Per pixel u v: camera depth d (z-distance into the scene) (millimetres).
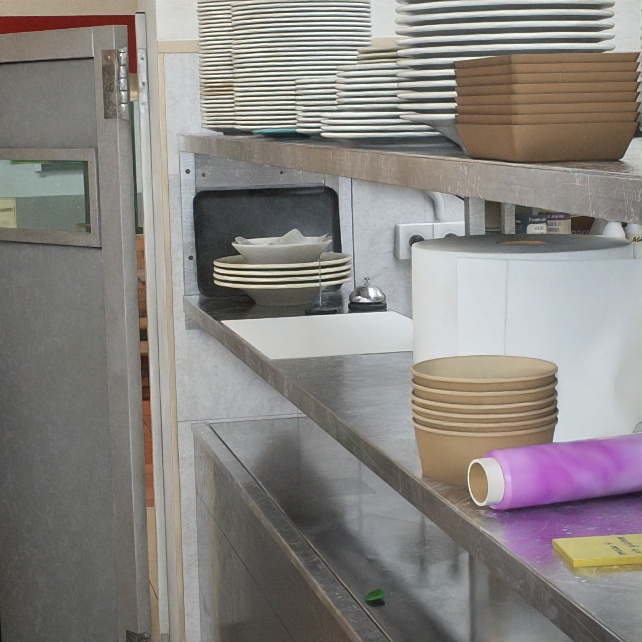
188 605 3920
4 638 4578
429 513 1853
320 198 3828
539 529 1654
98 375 4127
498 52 1749
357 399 2406
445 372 1976
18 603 4507
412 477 1917
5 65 4253
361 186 3885
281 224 3804
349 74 2143
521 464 1713
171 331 3821
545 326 2027
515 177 1509
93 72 3997
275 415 3910
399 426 2198
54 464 4308
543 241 2175
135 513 4078
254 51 2943
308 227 3817
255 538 3086
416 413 1889
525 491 1711
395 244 3914
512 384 1823
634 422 2154
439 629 2308
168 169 3772
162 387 3991
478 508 1746
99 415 4143
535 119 1485
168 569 4076
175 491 3873
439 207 3911
